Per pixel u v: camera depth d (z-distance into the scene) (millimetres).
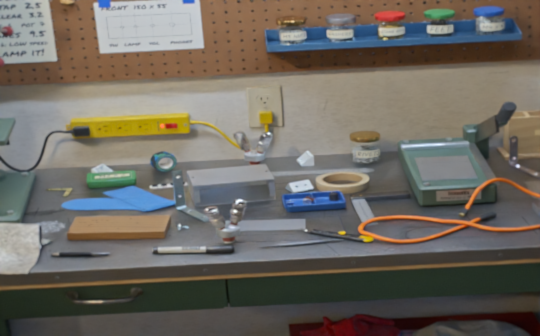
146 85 3007
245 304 2621
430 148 2948
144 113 3035
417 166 2842
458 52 2976
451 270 2606
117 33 2926
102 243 2618
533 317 3077
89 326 3265
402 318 3101
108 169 3013
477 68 3019
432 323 3069
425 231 2608
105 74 2967
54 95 3008
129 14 2909
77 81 2971
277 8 2917
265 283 2603
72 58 2973
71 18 2910
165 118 3012
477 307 3284
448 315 3290
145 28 2924
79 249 2594
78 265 2518
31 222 2744
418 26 2944
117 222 2677
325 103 3041
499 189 2814
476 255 2516
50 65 2953
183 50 2950
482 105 3058
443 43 2966
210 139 3068
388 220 2672
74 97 3012
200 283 2597
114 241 2626
